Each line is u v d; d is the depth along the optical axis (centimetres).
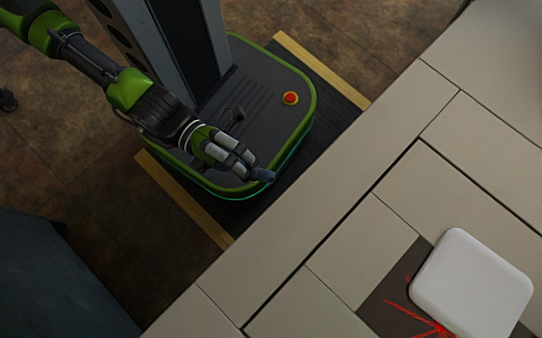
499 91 42.9
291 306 35.7
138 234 123.1
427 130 41.4
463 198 38.9
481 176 39.7
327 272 36.6
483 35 45.3
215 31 91.2
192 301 35.9
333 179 39.7
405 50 145.1
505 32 45.4
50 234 106.3
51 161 131.1
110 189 127.9
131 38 68.9
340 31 147.8
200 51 90.7
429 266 35.9
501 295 35.0
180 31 79.0
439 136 41.2
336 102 137.5
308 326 35.1
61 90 139.9
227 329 35.1
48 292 80.5
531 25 45.7
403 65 142.9
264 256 37.2
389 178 39.6
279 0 152.6
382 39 146.6
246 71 112.1
